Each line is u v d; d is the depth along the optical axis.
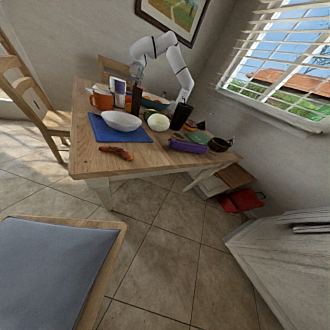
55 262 0.277
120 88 0.570
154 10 0.903
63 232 0.332
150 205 0.988
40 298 0.234
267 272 0.630
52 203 0.771
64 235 0.326
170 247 0.799
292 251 0.520
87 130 0.402
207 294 0.677
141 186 1.107
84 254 0.307
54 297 0.242
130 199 0.971
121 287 0.592
